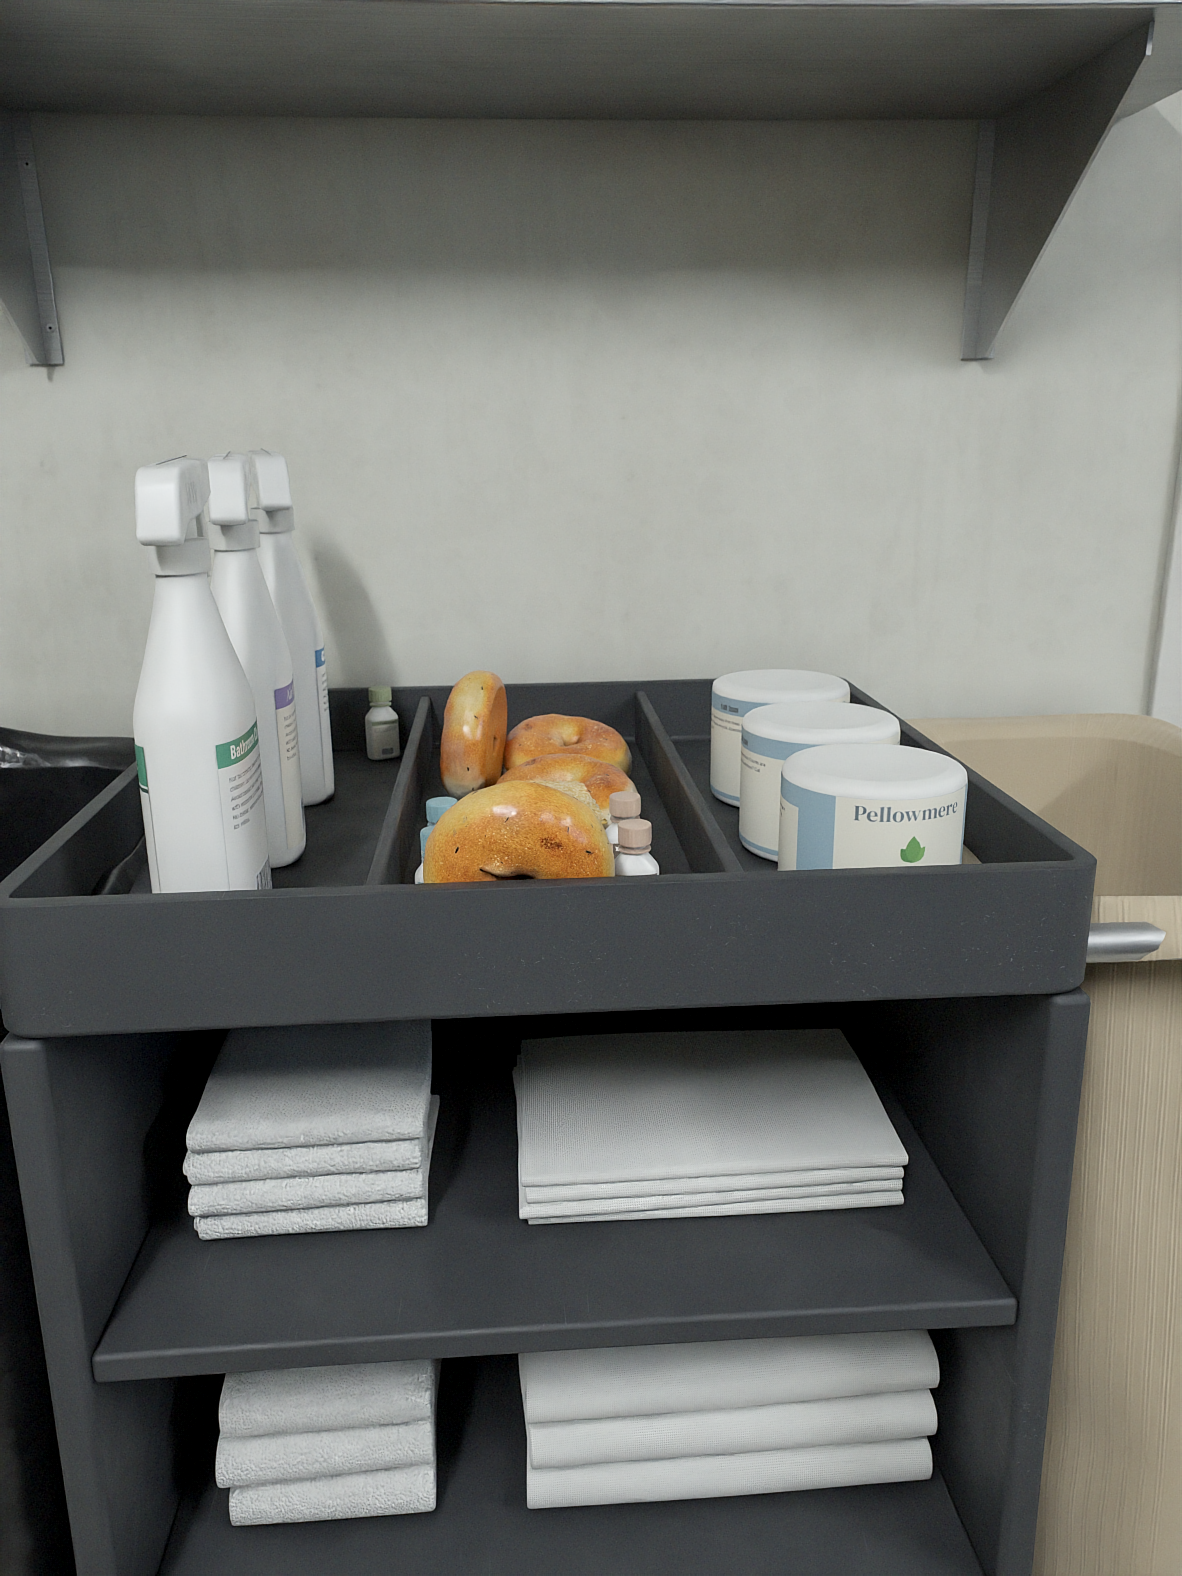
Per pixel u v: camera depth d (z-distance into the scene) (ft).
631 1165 2.757
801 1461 2.942
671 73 3.099
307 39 2.812
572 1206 2.737
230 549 2.720
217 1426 3.207
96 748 3.790
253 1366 2.439
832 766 2.482
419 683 3.984
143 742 2.246
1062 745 3.968
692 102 3.374
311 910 2.165
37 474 3.721
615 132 3.572
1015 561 4.013
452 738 3.120
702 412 3.808
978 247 3.717
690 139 3.591
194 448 3.731
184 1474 3.049
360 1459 2.842
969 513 3.958
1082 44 2.936
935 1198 2.858
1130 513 3.997
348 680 3.964
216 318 3.634
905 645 4.066
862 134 3.622
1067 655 4.117
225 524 2.645
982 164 3.654
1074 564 4.031
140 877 2.815
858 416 3.846
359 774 3.639
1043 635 4.091
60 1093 2.285
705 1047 3.272
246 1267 2.651
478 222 3.612
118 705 3.934
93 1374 2.428
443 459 3.792
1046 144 3.299
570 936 2.215
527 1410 2.802
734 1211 2.786
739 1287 2.570
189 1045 3.179
